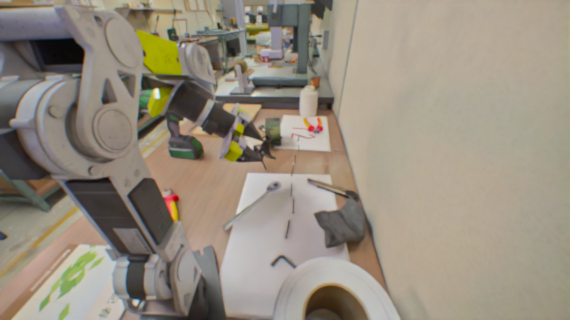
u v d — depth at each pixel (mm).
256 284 356
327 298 290
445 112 233
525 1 150
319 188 550
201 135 793
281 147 724
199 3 4501
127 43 163
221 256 399
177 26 3792
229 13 5776
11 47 142
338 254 397
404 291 299
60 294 341
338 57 963
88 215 193
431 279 241
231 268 379
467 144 200
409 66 316
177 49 254
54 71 154
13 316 315
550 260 128
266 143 437
